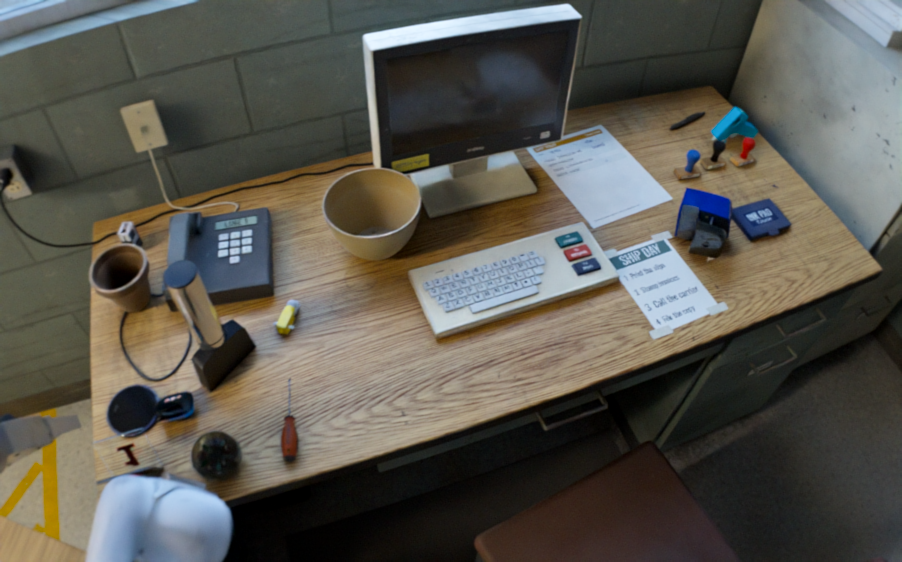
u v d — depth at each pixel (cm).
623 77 161.1
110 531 45.6
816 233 130.0
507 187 132.6
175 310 110.6
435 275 116.1
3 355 150.9
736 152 146.3
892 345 195.1
